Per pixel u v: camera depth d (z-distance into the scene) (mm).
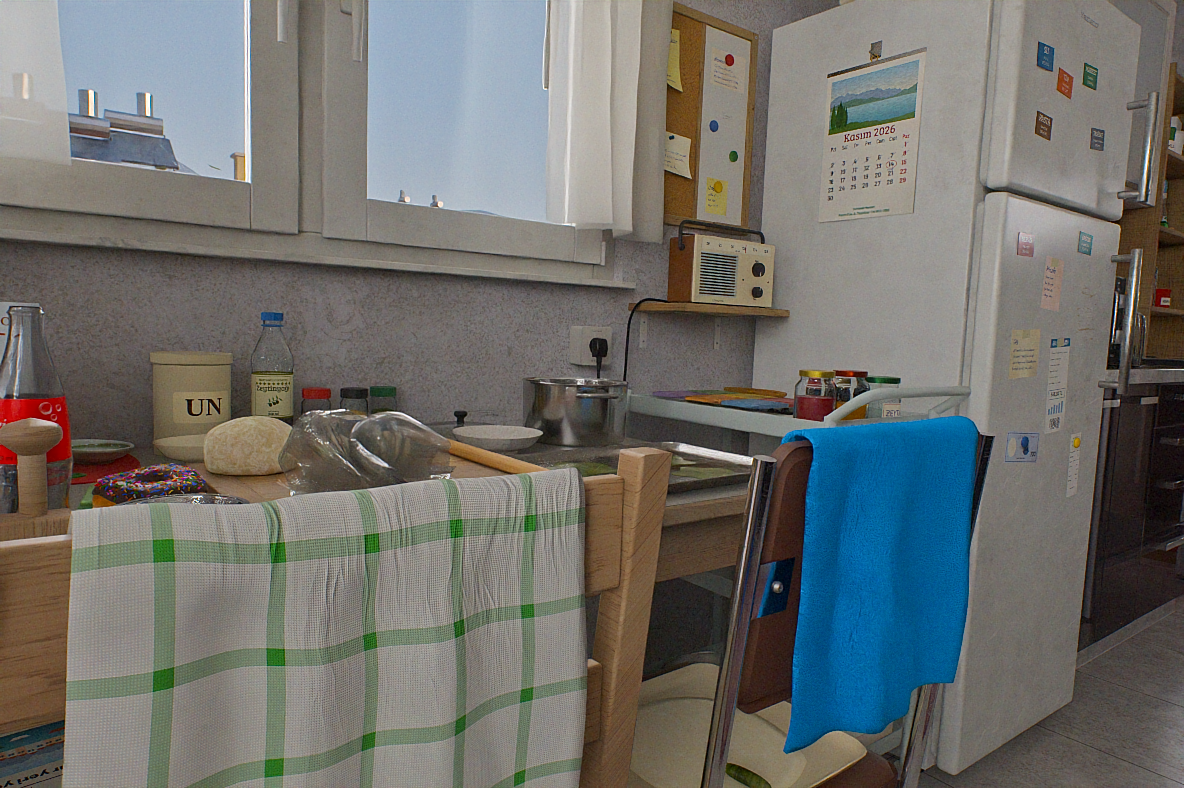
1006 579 1660
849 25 1752
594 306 1724
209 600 349
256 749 372
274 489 855
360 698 404
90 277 1148
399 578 408
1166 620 2732
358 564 392
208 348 1255
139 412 1204
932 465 771
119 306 1174
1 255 1082
